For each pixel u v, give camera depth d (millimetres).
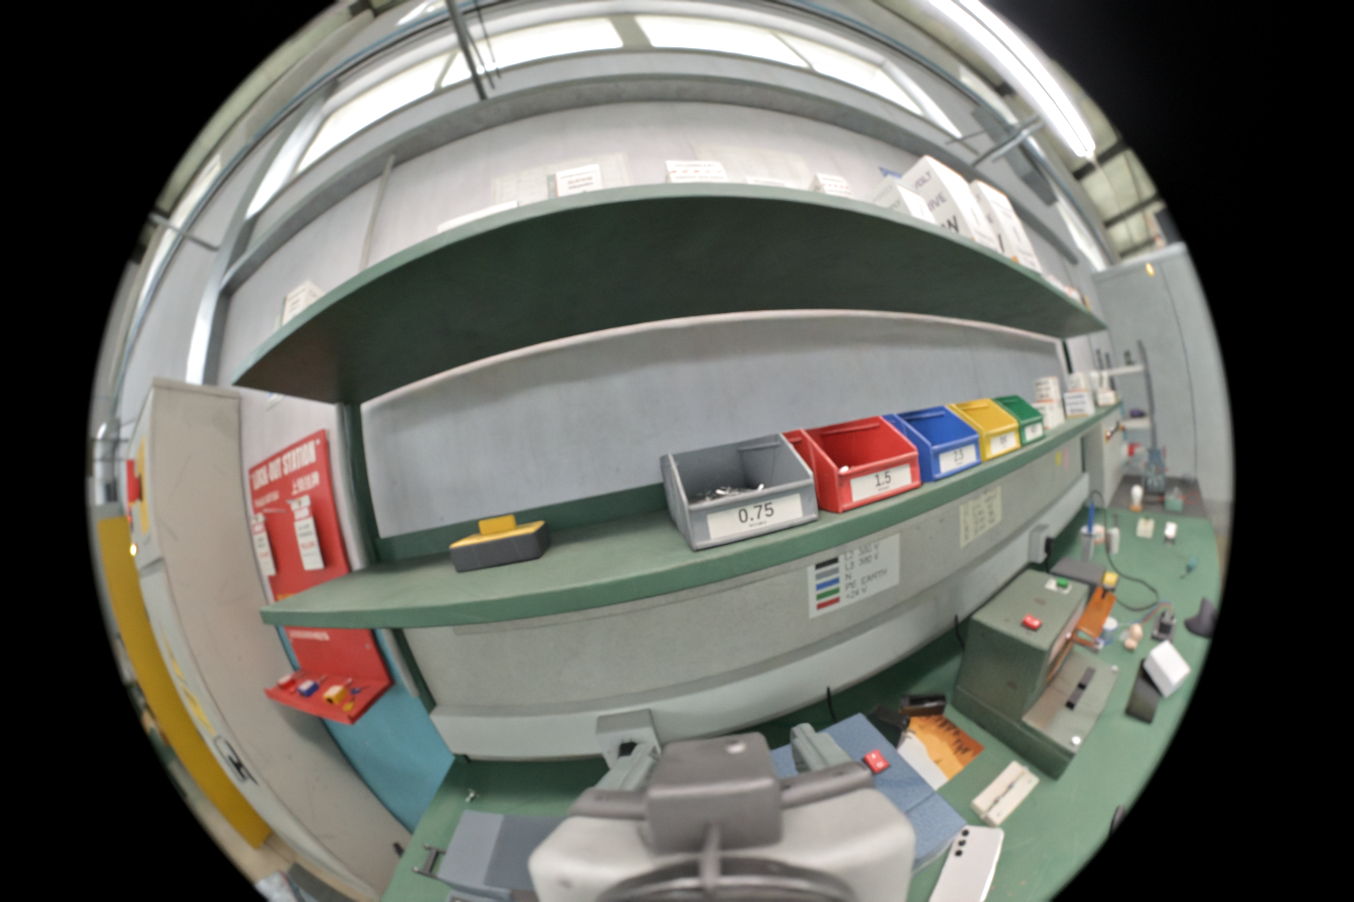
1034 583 297
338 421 365
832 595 482
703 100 476
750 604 469
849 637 462
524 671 441
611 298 359
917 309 473
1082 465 604
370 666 446
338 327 209
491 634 434
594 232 230
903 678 463
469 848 192
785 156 506
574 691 449
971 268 285
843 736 294
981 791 158
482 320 324
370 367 317
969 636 324
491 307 304
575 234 226
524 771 424
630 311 405
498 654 436
